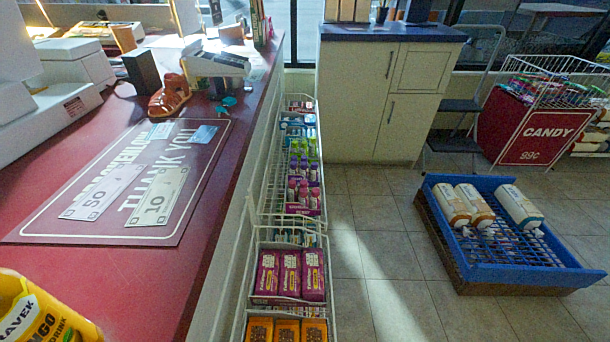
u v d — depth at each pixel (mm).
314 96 2016
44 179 495
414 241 1473
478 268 1072
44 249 373
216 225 419
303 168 882
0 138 511
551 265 1289
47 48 712
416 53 1426
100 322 296
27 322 191
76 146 587
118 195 458
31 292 199
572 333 1104
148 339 283
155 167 523
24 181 490
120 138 611
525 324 1131
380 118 1695
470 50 2155
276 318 560
